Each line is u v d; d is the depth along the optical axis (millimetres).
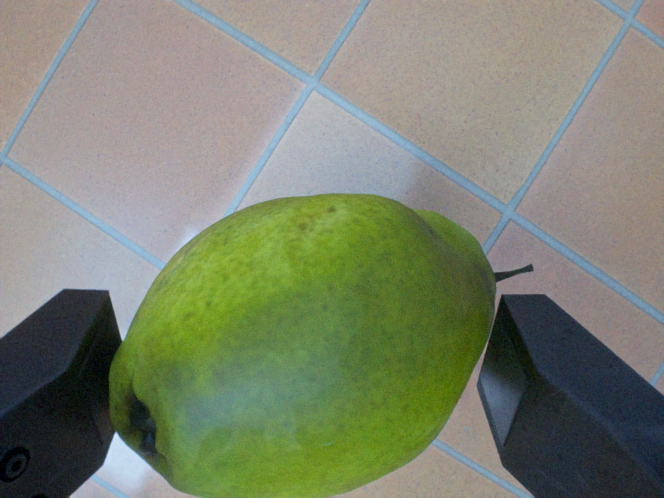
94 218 183
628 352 183
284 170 181
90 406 84
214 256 82
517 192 180
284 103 180
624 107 178
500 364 94
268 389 69
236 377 69
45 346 80
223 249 83
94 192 182
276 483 74
